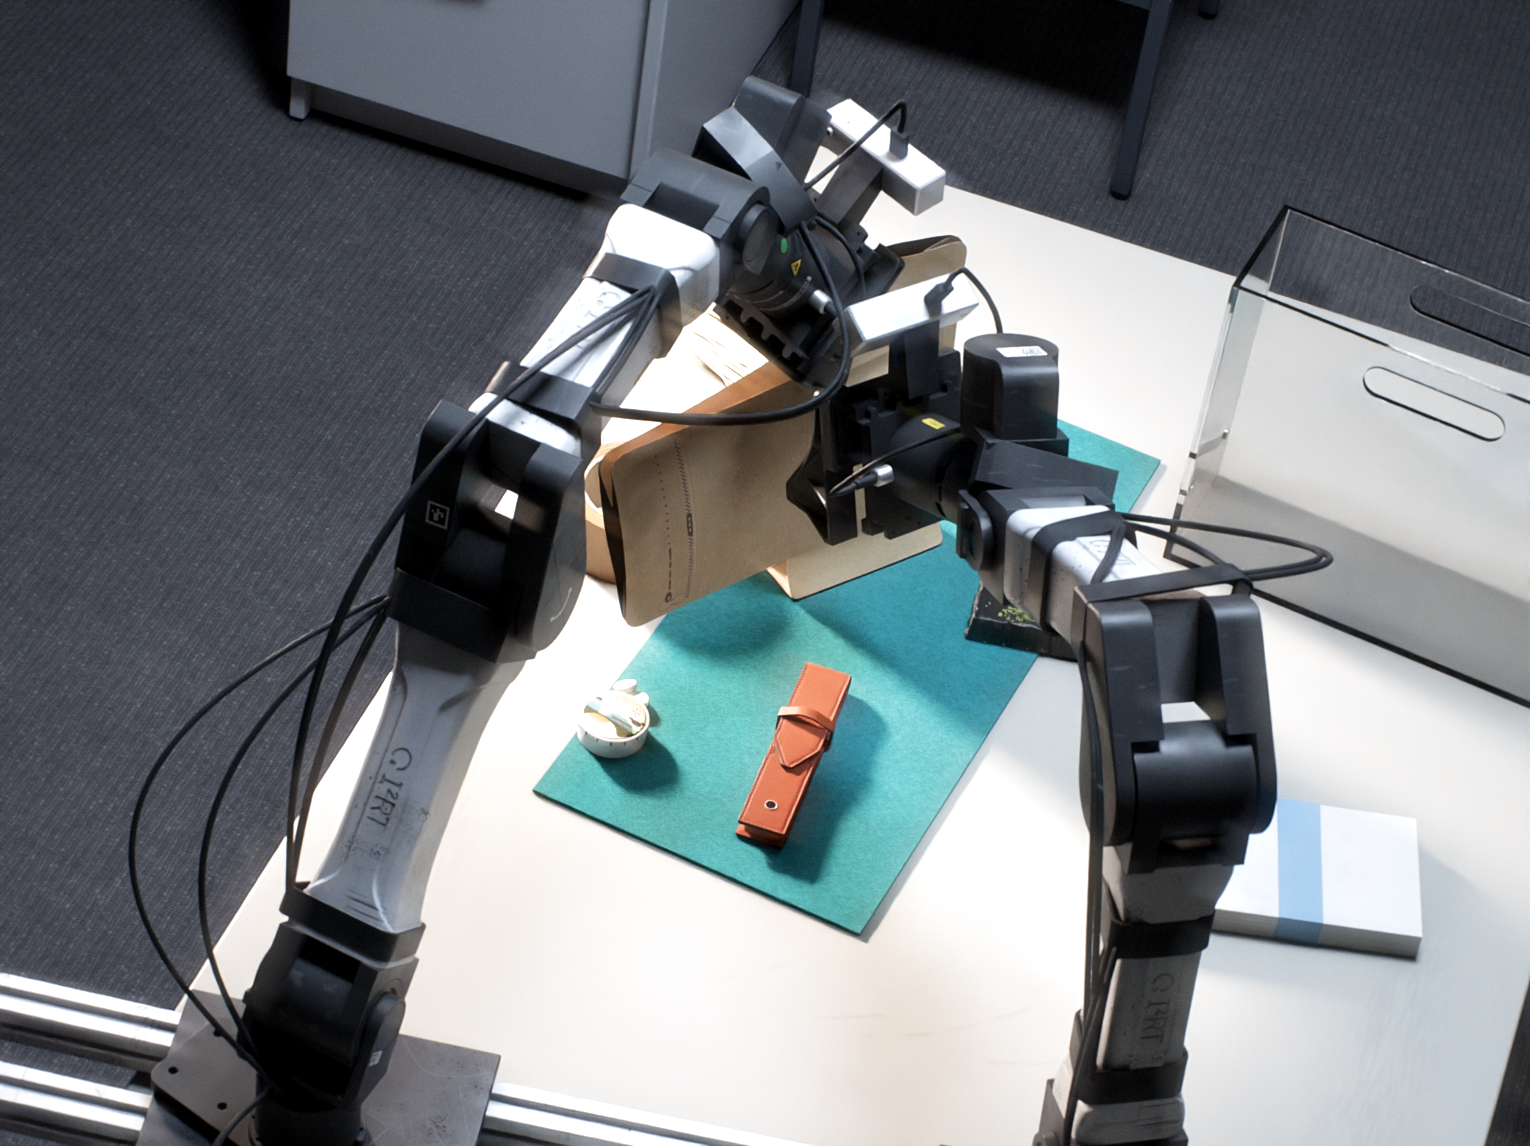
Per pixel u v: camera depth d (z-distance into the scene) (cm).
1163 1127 199.9
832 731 245.1
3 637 349.3
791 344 224.2
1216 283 290.5
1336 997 235.4
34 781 335.9
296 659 352.0
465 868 234.8
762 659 252.0
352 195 407.0
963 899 238.0
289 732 344.7
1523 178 437.7
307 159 411.0
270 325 388.6
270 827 335.4
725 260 208.7
